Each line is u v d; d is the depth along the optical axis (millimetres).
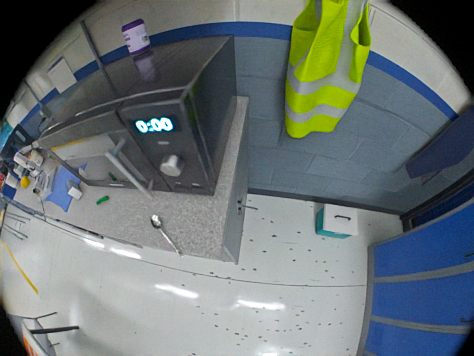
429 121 396
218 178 441
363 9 122
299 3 210
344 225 1138
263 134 804
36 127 573
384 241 1020
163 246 398
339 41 261
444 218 478
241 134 520
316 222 1340
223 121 397
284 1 214
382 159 757
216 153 383
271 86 543
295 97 444
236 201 598
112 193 455
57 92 403
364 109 523
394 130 551
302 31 284
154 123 205
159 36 333
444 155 404
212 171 378
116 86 209
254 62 453
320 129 612
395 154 685
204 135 279
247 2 233
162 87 183
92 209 437
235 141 507
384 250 1001
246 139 719
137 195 449
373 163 812
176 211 429
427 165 533
